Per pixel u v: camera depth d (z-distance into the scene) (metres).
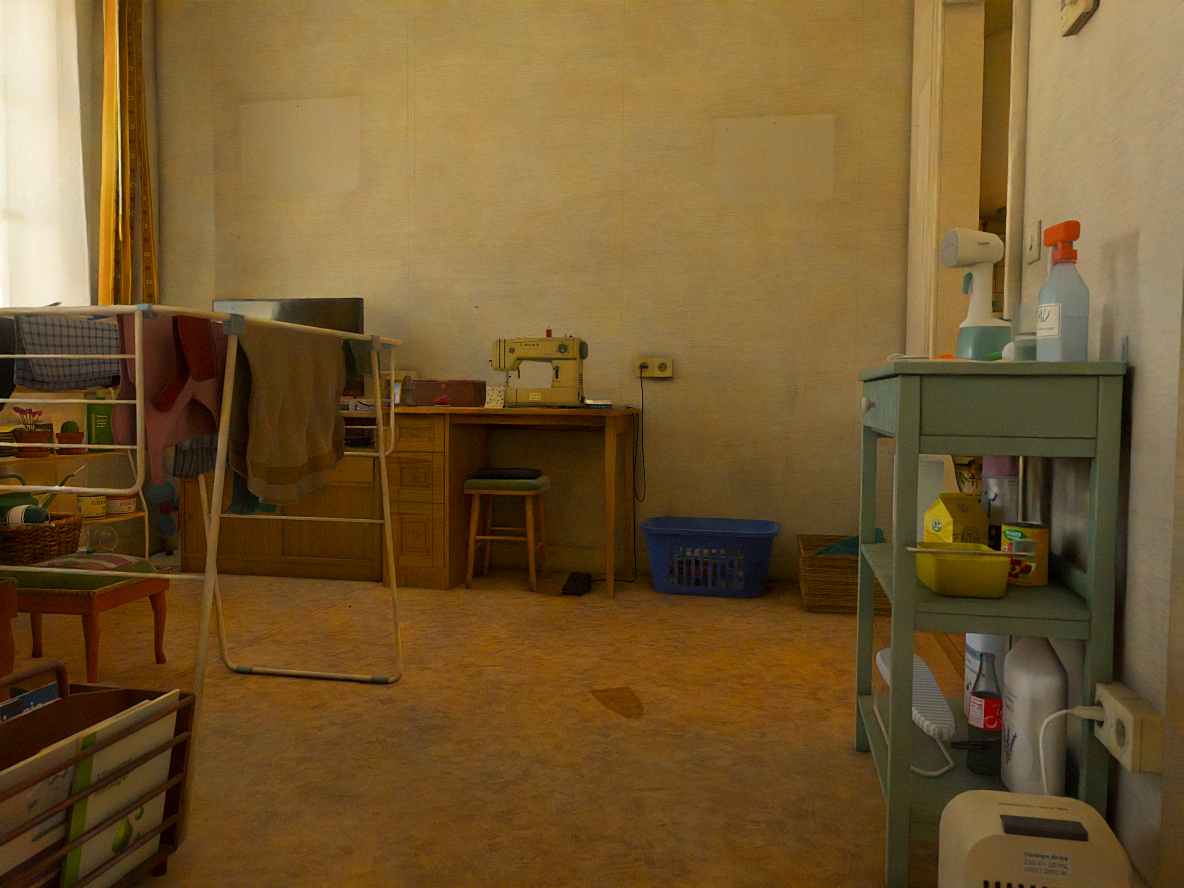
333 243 4.160
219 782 1.803
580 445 3.974
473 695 2.338
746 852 1.543
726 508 3.859
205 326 1.640
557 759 1.931
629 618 3.161
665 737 2.060
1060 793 1.436
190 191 4.292
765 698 2.333
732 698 2.331
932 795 1.480
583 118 3.901
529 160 3.957
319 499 3.775
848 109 3.683
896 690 1.411
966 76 2.912
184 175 4.294
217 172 4.259
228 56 4.219
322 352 2.045
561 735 2.067
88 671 2.301
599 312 3.928
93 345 1.755
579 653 2.727
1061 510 1.656
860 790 1.790
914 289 3.470
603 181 3.897
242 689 2.370
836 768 1.896
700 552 3.500
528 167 3.960
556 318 3.967
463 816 1.666
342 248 4.152
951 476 2.980
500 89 3.968
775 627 3.054
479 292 4.032
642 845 1.564
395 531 3.617
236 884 1.429
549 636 2.916
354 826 1.624
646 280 3.881
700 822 1.650
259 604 3.325
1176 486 1.191
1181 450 1.188
